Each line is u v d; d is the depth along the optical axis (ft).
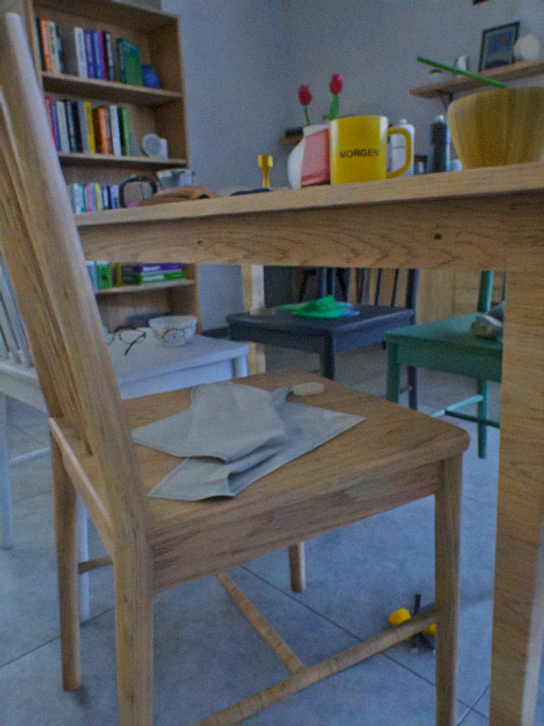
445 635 2.382
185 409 2.629
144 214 2.990
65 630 2.815
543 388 1.792
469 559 3.883
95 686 2.917
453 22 9.732
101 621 3.409
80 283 1.378
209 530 1.719
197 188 3.293
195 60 11.021
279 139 12.853
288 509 1.859
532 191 1.662
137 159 9.371
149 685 1.698
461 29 9.656
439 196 1.751
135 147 9.483
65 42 8.799
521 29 8.972
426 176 1.766
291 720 2.667
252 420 2.362
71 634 2.826
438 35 9.967
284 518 1.858
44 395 2.573
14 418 7.377
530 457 1.870
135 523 1.559
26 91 1.247
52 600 3.627
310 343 4.820
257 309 5.413
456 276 8.959
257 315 5.439
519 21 8.818
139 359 3.733
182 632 3.286
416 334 4.197
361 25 11.044
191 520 1.648
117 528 1.563
